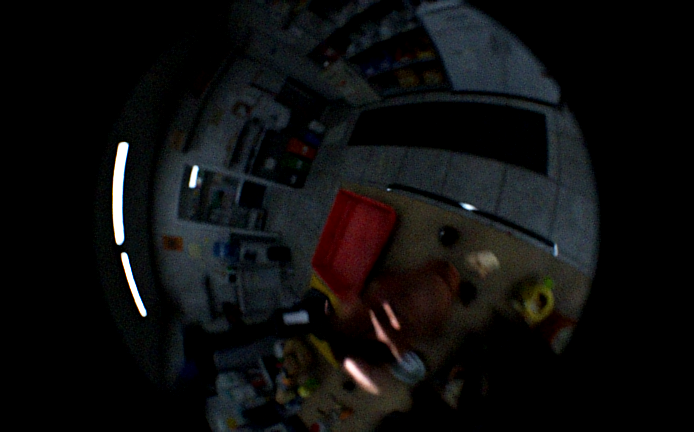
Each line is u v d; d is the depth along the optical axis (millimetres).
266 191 4641
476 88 674
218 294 2420
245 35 754
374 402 254
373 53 989
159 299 1389
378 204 326
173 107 916
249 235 2589
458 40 357
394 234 341
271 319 352
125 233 620
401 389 225
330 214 440
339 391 350
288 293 2532
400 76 1051
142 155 720
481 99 733
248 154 2071
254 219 3892
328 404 366
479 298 188
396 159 1366
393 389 238
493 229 192
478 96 747
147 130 637
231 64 1145
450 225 254
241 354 1684
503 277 164
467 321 191
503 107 597
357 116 1892
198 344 103
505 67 313
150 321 869
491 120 702
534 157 480
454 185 959
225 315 2559
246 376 1516
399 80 1116
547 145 377
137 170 704
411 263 300
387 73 1333
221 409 674
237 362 1499
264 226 4144
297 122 2355
